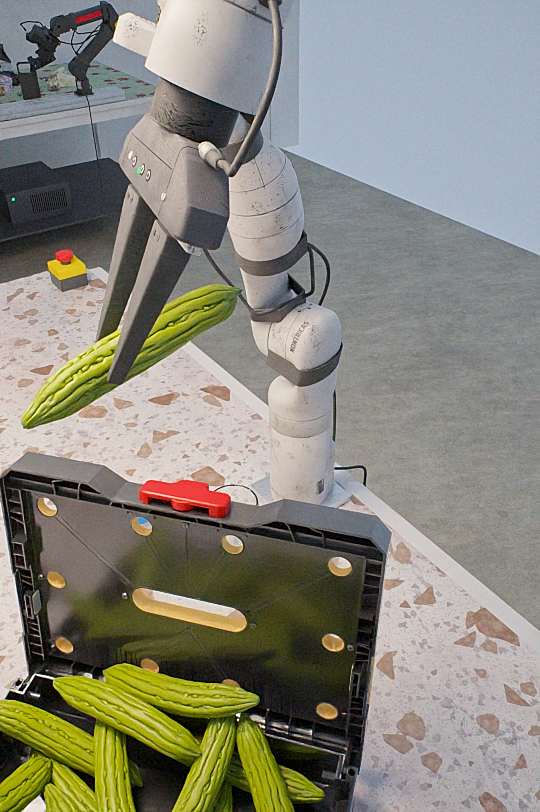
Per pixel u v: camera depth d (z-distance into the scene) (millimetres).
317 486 1126
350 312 3388
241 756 761
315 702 788
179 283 3655
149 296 491
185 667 820
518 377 2939
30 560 803
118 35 489
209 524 718
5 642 973
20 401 1412
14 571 809
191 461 1261
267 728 820
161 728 755
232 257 3886
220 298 574
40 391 527
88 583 806
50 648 870
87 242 4073
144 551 763
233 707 755
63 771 791
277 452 1096
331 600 722
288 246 868
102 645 843
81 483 725
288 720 823
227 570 742
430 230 4120
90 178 4207
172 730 755
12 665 945
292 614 744
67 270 1751
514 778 819
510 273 3675
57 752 794
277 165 801
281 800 737
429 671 927
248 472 1235
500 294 3500
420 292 3532
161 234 470
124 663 837
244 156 414
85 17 3250
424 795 805
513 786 812
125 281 550
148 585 782
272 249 860
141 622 809
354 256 3868
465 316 3339
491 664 934
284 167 811
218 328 3293
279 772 762
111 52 4480
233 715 783
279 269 893
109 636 833
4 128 3259
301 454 1079
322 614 733
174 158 452
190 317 566
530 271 3688
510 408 2774
